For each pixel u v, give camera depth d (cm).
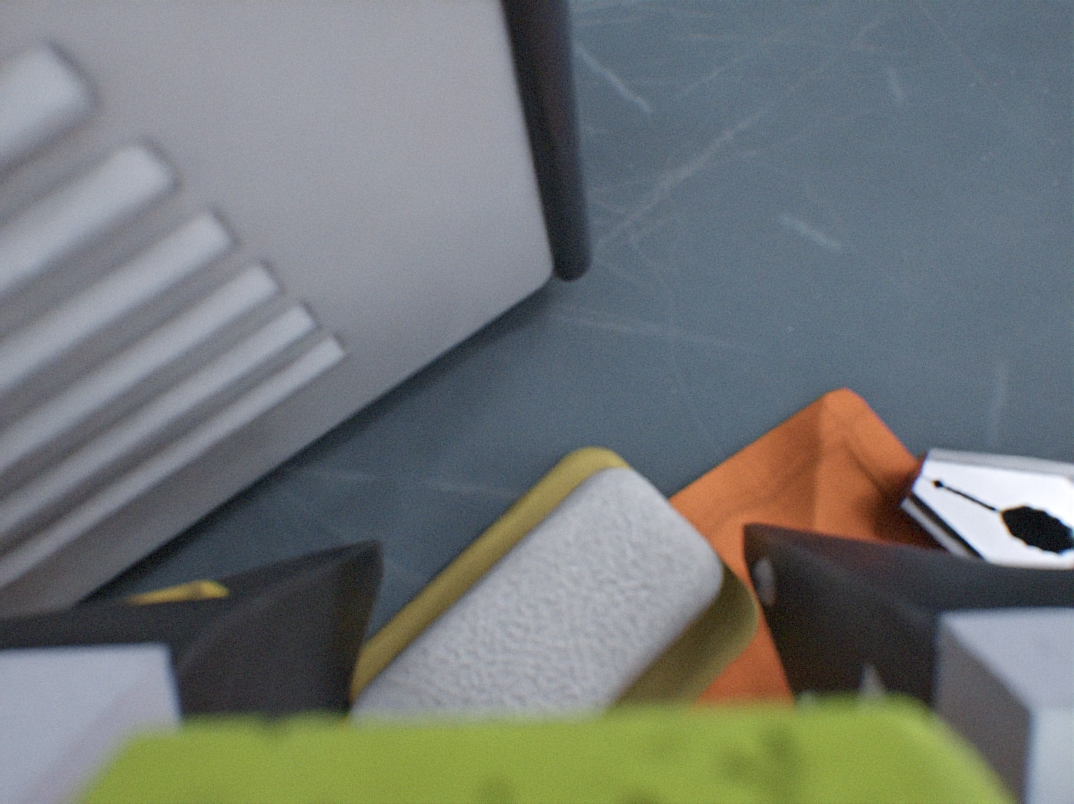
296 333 9.6
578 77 16.1
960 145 14.5
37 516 9.4
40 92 5.4
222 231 7.5
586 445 13.4
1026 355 13.0
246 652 6.9
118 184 6.4
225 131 6.7
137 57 5.7
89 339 7.5
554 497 12.1
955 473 11.2
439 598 11.8
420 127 8.2
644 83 15.8
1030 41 15.0
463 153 9.0
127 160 6.3
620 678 9.3
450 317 12.1
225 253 7.7
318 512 13.7
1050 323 13.1
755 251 14.3
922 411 12.9
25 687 5.2
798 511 12.5
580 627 9.4
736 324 13.8
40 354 7.3
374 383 12.3
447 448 13.7
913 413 12.9
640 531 9.7
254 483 14.0
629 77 15.9
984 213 13.9
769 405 13.3
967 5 15.4
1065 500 10.8
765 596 9.9
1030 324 13.2
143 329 8.1
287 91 6.8
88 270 7.1
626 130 15.5
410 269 10.3
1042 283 13.4
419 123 8.1
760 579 10.0
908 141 14.6
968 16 15.4
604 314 14.2
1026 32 15.1
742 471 12.8
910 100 14.9
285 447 12.3
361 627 10.6
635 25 16.3
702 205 14.7
